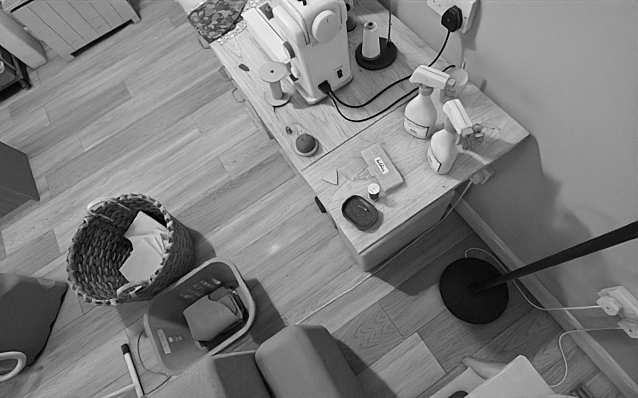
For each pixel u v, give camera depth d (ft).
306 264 5.111
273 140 6.044
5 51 7.447
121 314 5.258
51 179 6.483
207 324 4.622
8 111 7.381
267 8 3.343
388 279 4.848
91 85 7.295
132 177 6.210
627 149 2.199
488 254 4.770
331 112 3.150
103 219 4.970
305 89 3.152
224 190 5.811
